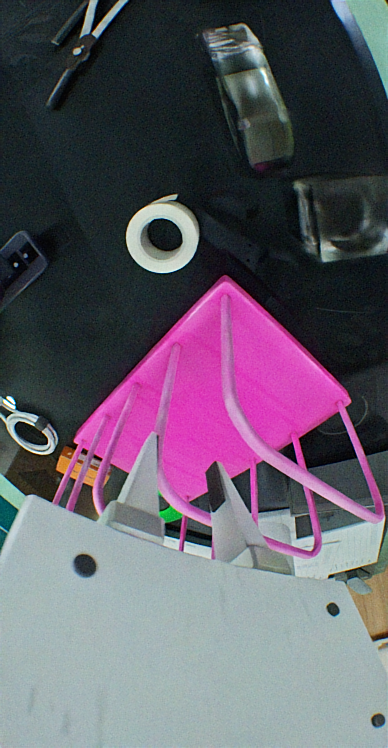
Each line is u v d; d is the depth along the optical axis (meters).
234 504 0.138
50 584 0.051
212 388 0.274
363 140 0.164
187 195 0.198
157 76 0.147
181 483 0.363
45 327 0.263
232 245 0.218
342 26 0.111
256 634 0.064
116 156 0.181
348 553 0.548
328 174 0.182
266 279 0.232
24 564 0.051
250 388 0.272
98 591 0.056
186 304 0.247
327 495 0.139
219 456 0.329
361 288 0.230
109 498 0.430
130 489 0.108
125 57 0.137
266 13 0.113
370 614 1.287
